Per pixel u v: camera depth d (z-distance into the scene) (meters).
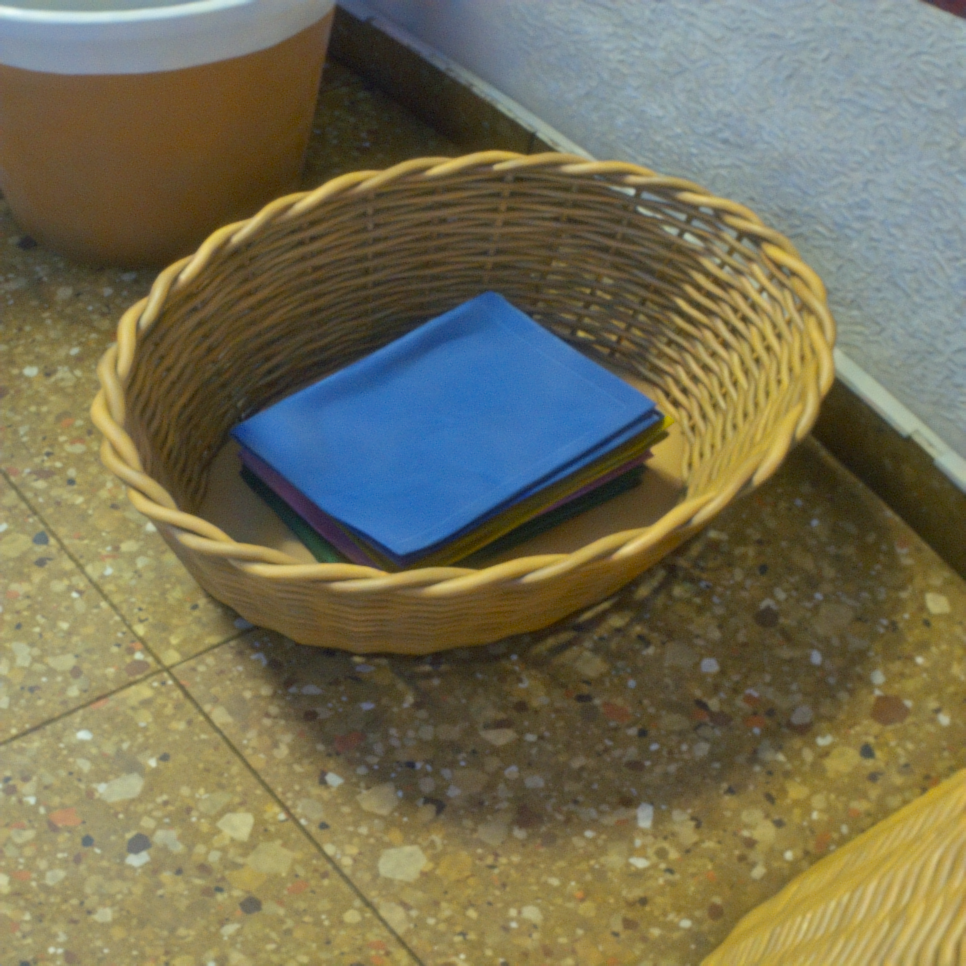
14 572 0.704
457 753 0.664
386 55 0.835
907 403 0.675
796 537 0.722
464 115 0.816
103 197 0.716
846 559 0.716
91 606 0.696
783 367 0.626
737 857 0.641
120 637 0.689
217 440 0.723
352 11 0.825
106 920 0.624
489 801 0.653
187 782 0.655
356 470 0.652
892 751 0.666
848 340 0.683
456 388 0.675
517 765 0.662
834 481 0.739
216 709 0.672
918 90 0.513
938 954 0.298
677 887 0.634
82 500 0.724
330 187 0.621
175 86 0.614
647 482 0.727
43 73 0.601
